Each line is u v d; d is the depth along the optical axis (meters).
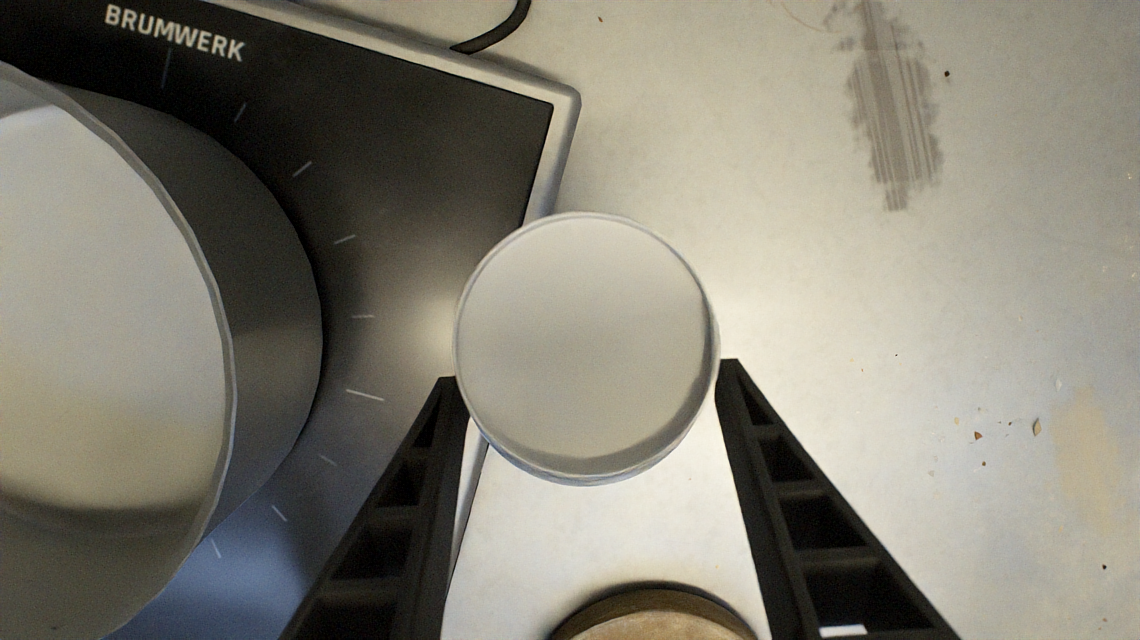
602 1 0.364
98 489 0.314
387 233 0.310
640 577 0.407
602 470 0.153
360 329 0.315
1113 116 0.382
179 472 0.314
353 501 0.325
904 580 0.117
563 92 0.310
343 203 0.308
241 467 0.242
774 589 0.125
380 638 0.129
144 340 0.306
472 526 0.399
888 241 0.386
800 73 0.373
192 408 0.311
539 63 0.367
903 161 0.381
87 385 0.308
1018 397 0.401
